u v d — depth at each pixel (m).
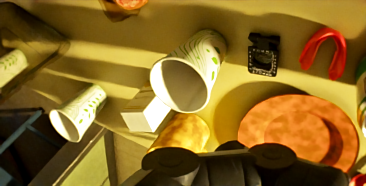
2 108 2.835
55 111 0.571
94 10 0.508
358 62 0.354
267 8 0.377
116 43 0.529
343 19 0.335
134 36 0.503
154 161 0.116
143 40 0.499
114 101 0.624
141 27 0.485
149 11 0.461
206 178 0.110
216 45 0.405
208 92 0.355
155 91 0.393
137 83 0.563
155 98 0.459
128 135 0.671
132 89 0.579
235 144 0.186
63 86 0.682
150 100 0.455
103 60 0.569
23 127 2.176
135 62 0.535
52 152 2.779
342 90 0.388
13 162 3.467
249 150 0.123
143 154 2.044
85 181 1.907
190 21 0.440
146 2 0.454
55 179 1.562
